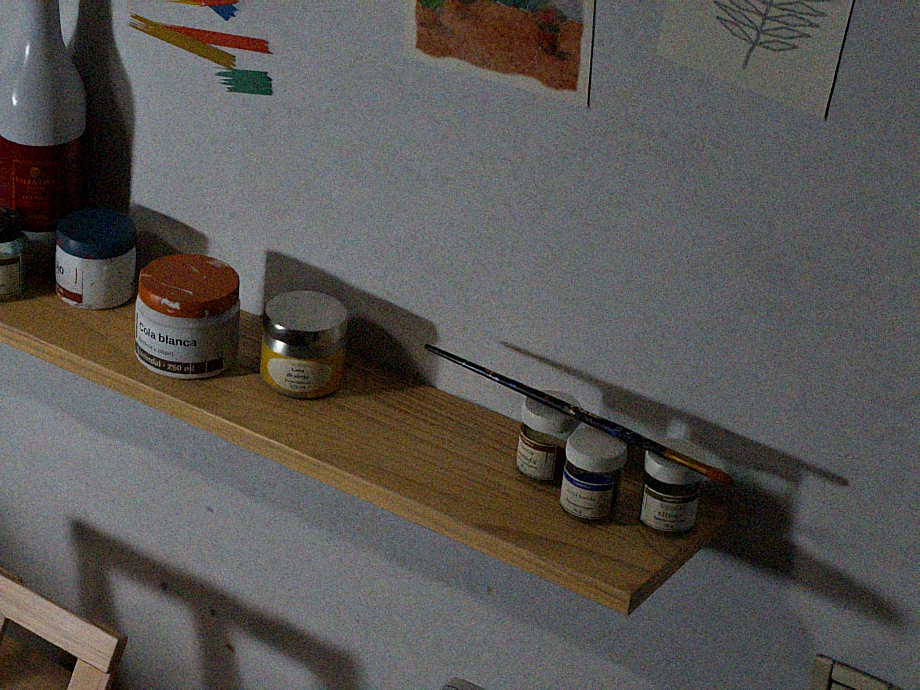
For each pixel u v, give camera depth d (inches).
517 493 85.12
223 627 102.38
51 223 95.53
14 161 94.41
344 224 90.23
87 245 93.24
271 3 88.36
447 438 87.82
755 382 82.11
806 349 80.43
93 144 96.34
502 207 85.65
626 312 84.18
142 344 90.92
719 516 84.21
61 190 94.95
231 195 93.02
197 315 89.36
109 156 96.06
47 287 96.04
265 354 89.73
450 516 84.00
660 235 82.17
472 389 89.56
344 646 98.53
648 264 82.90
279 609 99.97
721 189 80.07
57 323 93.88
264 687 102.27
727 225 80.45
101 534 104.76
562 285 85.37
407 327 90.29
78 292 94.30
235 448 97.99
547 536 83.11
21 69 93.06
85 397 102.12
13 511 107.65
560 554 82.30
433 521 84.46
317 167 89.97
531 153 84.05
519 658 93.14
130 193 96.14
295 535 97.82
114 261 93.79
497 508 84.39
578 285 84.96
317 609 98.66
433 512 84.31
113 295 94.40
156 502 101.95
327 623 98.62
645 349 84.29
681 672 88.69
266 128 90.73
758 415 82.53
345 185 89.51
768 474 83.19
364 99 87.49
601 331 85.12
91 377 91.99
